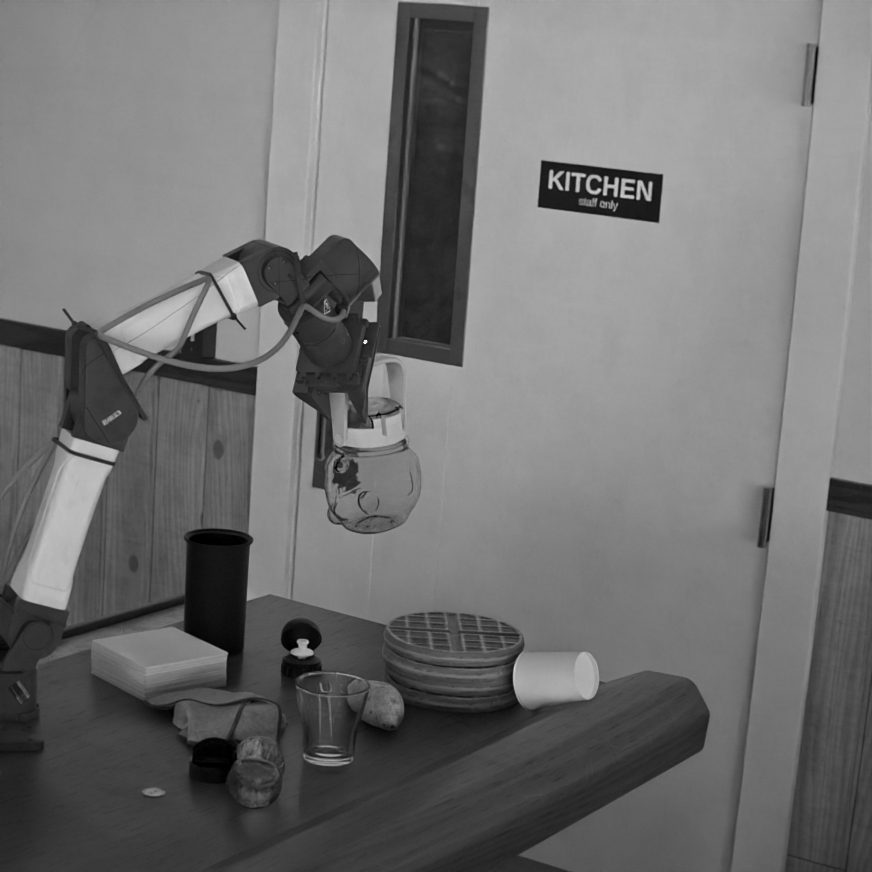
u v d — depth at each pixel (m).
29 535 2.371
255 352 4.338
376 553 4.234
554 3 3.839
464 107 5.545
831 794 3.733
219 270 2.343
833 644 3.693
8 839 2.037
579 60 3.827
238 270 2.338
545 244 3.919
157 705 2.421
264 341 4.295
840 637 3.684
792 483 3.676
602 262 3.857
